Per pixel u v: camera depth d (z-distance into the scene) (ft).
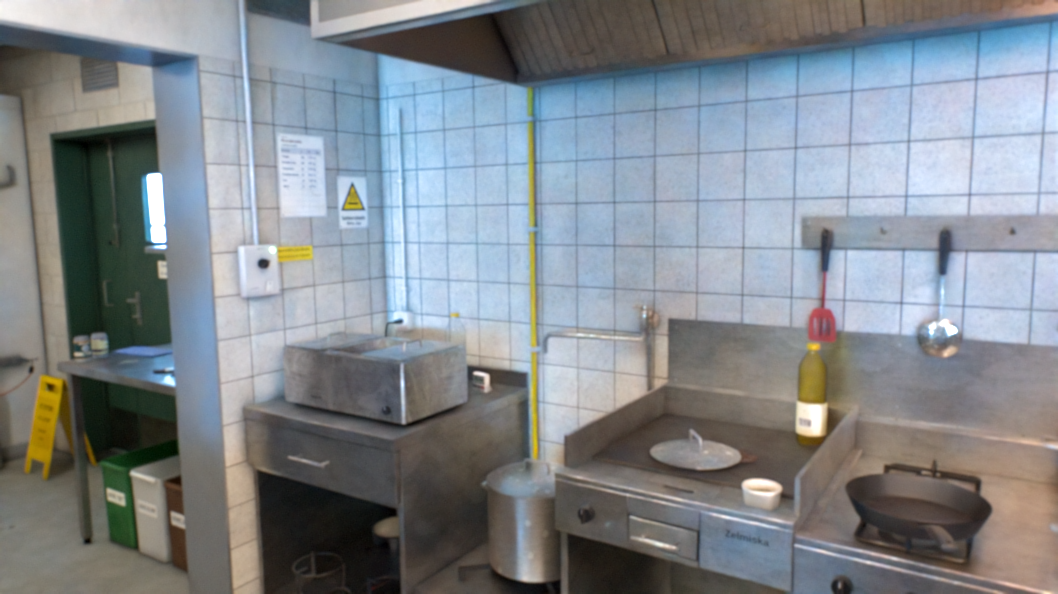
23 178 16.012
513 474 7.785
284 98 8.965
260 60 8.674
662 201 8.132
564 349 9.030
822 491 5.999
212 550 8.820
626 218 8.386
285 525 9.225
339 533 9.982
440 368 8.140
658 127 8.061
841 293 7.207
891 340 7.004
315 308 9.532
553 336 8.619
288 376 8.665
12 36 6.936
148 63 8.239
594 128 8.488
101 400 16.477
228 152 8.373
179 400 8.873
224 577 8.739
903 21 6.370
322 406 8.388
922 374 6.891
